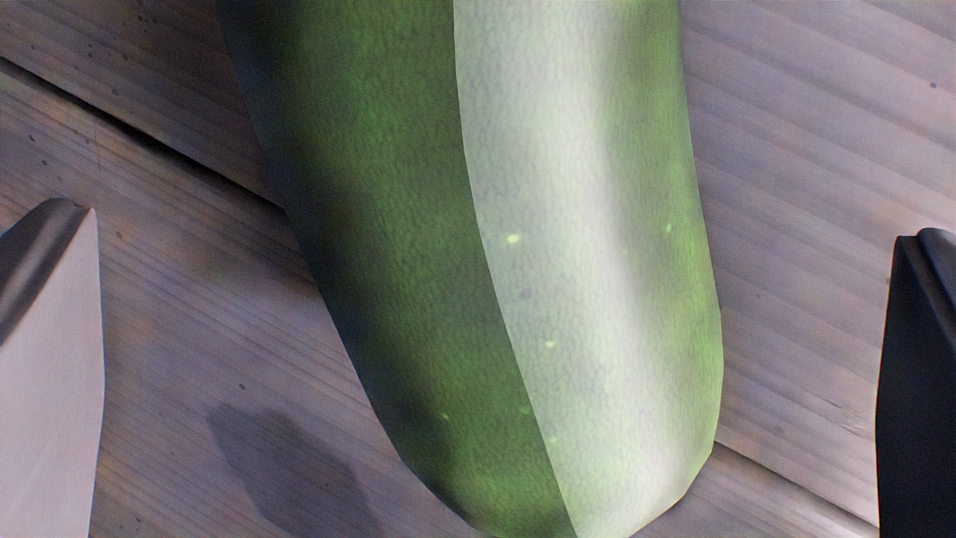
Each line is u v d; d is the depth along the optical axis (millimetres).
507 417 198
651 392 203
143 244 291
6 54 282
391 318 193
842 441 232
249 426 306
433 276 185
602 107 178
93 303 103
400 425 208
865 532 241
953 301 93
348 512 305
